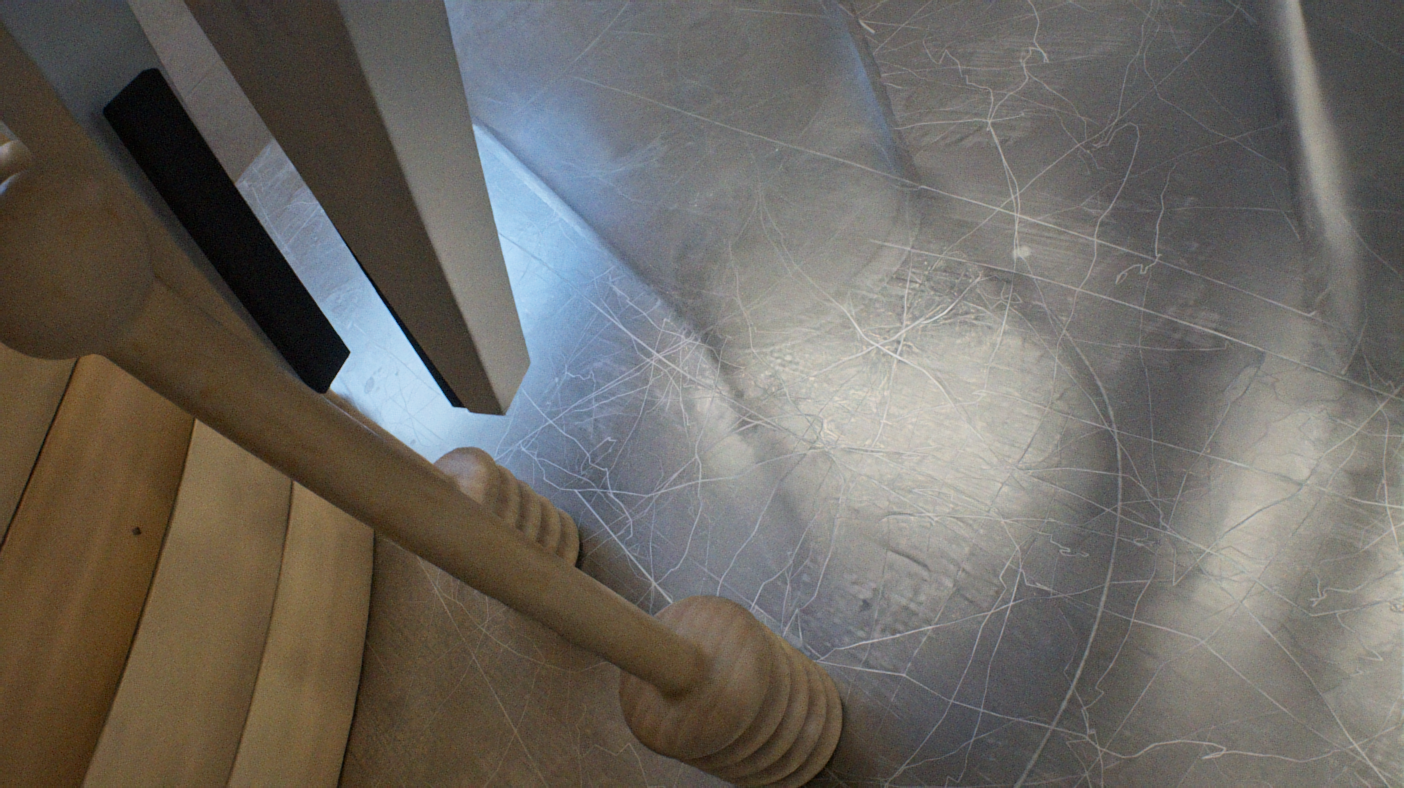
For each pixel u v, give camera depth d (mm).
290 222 337
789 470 145
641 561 151
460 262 59
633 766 129
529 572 80
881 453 138
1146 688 98
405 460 70
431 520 71
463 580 77
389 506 68
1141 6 161
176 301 55
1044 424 125
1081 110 154
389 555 187
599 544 158
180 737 132
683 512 152
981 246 150
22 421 124
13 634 113
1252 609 96
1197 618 99
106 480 135
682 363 172
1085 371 126
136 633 132
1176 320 122
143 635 132
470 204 59
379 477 67
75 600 123
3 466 119
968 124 168
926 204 162
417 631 170
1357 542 93
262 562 160
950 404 136
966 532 123
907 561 125
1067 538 114
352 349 247
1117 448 117
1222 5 149
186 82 2089
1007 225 149
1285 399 107
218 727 139
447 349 65
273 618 157
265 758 145
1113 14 163
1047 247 142
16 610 114
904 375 143
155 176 60
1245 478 105
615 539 156
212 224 65
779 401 154
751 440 153
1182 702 95
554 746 138
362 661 173
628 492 161
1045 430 125
